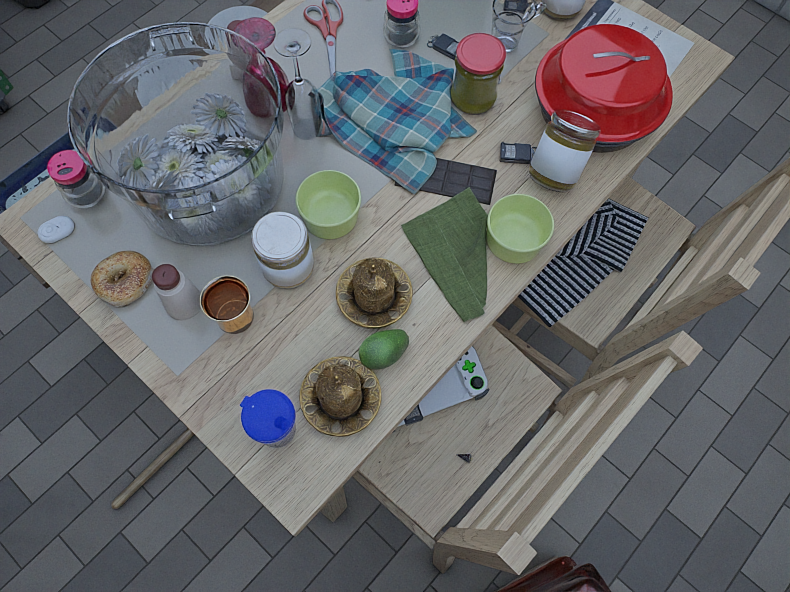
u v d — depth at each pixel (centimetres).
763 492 170.0
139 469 170.9
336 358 105.8
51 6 232.0
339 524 166.1
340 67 130.9
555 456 99.5
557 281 142.8
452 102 127.8
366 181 120.7
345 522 166.3
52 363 181.7
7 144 209.4
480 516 110.4
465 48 116.9
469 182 120.4
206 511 167.0
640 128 117.7
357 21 135.6
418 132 121.0
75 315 187.2
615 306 140.9
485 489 169.7
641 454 173.5
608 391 104.4
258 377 106.3
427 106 125.2
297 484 99.9
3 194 147.5
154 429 174.9
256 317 110.3
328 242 115.9
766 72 223.4
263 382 106.0
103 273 109.3
